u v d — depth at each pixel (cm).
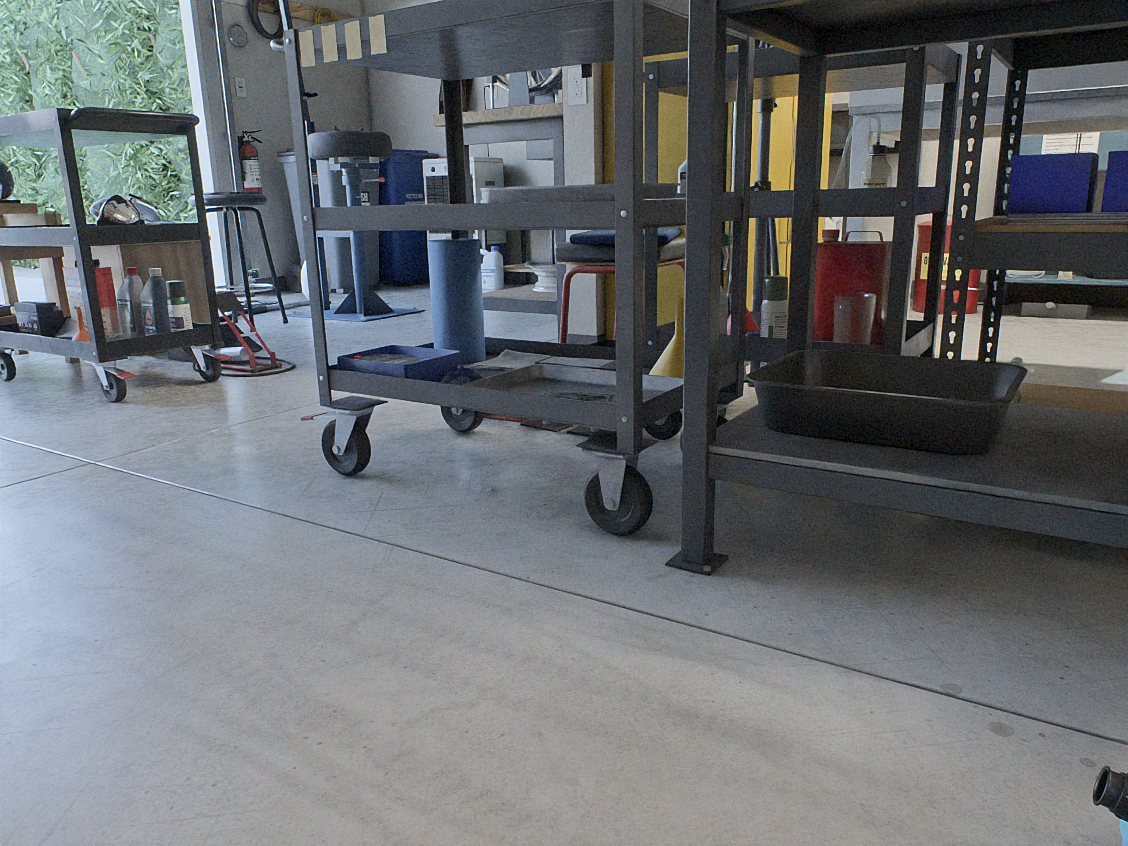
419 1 579.4
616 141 124.8
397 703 98.1
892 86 185.7
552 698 98.3
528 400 145.4
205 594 127.0
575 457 189.7
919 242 396.1
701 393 124.4
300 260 588.8
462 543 143.5
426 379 168.6
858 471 115.2
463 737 91.6
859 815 78.6
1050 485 105.9
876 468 114.1
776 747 88.6
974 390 140.2
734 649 107.9
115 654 110.5
